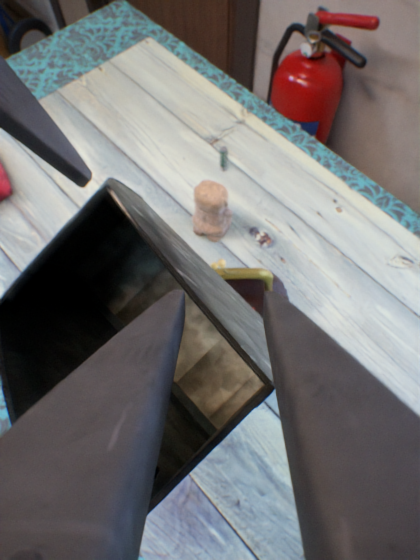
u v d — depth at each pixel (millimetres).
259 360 149
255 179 642
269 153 664
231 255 586
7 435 77
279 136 679
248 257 585
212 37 1489
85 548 56
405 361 521
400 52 825
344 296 559
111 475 68
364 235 598
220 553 437
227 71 1551
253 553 436
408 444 74
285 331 119
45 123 198
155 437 90
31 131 194
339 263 580
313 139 677
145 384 93
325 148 668
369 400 87
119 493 65
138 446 76
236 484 464
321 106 879
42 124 197
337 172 648
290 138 678
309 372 98
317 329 121
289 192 631
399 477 67
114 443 75
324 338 115
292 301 556
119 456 72
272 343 124
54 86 733
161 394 98
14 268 581
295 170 649
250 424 491
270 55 1077
